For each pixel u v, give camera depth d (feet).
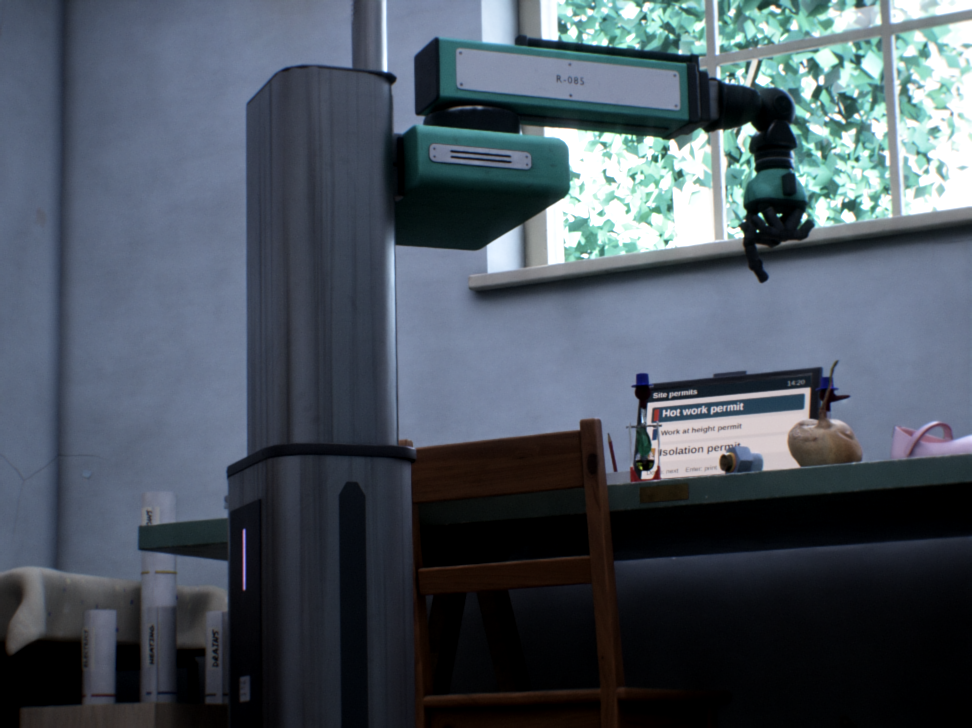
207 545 12.203
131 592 13.861
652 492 10.943
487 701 11.114
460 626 14.309
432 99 10.072
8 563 15.465
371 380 9.392
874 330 13.293
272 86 9.687
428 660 11.391
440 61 10.060
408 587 9.260
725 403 12.271
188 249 15.809
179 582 15.404
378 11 10.681
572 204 45.031
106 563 15.727
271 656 9.063
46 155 16.335
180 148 15.982
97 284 16.152
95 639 13.153
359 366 9.382
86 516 15.875
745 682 13.337
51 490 15.974
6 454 15.570
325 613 9.041
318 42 15.549
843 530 12.185
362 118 9.595
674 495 10.885
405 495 9.322
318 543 9.087
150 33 16.277
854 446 11.020
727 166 40.984
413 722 9.192
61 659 14.765
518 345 14.423
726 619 13.456
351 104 9.587
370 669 9.071
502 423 14.391
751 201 10.692
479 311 14.601
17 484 15.642
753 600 13.393
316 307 9.361
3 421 15.579
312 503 9.112
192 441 15.535
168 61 16.157
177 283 15.809
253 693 9.216
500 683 13.481
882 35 14.263
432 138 9.668
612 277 14.176
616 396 14.034
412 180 9.677
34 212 16.138
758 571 13.406
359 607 9.100
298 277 9.391
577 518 11.295
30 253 16.047
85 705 12.705
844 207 49.048
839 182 46.905
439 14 15.107
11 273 15.830
